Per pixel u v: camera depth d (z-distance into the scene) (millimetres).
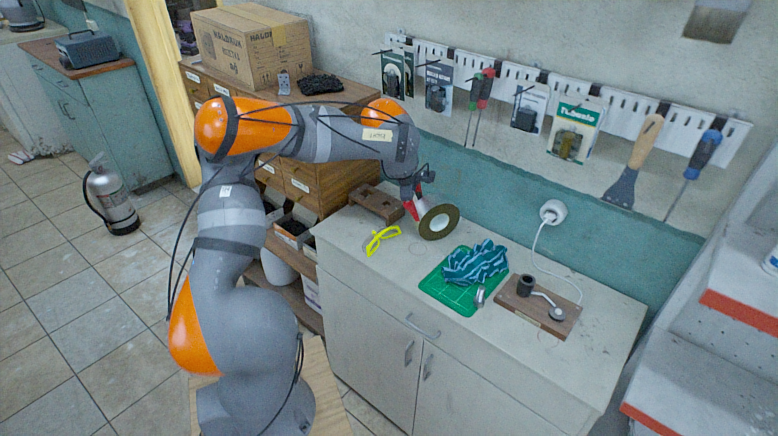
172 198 2919
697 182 917
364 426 1732
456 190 1381
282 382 890
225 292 810
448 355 1189
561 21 934
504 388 1092
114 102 2550
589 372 972
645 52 862
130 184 2834
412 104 1323
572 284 1179
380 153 1002
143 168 2857
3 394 1798
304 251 1809
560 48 963
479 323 1073
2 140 3489
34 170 3150
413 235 1334
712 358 1009
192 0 4594
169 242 2568
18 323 2082
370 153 998
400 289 1173
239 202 836
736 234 812
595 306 1125
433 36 1158
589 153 965
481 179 1293
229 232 816
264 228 878
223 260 808
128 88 2578
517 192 1231
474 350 1096
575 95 912
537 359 995
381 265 1227
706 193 916
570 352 1012
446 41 1140
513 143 1161
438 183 1418
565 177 1111
